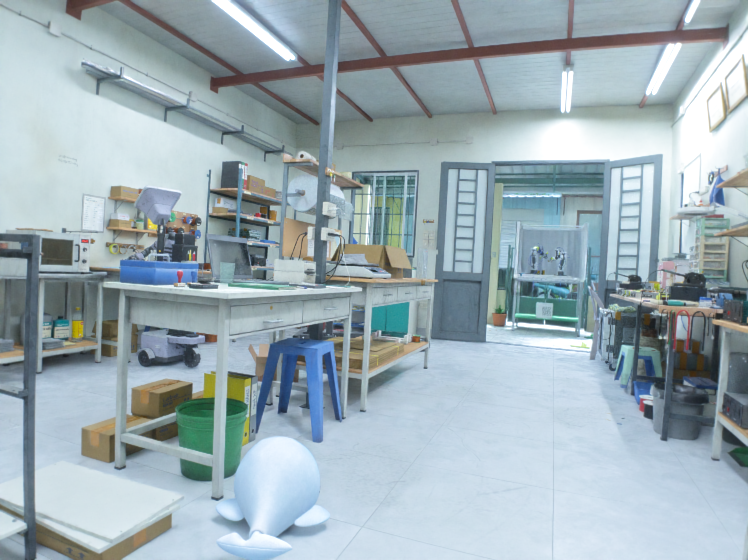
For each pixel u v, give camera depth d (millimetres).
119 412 1829
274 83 5548
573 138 5731
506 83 5153
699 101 4284
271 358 2397
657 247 5025
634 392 3557
